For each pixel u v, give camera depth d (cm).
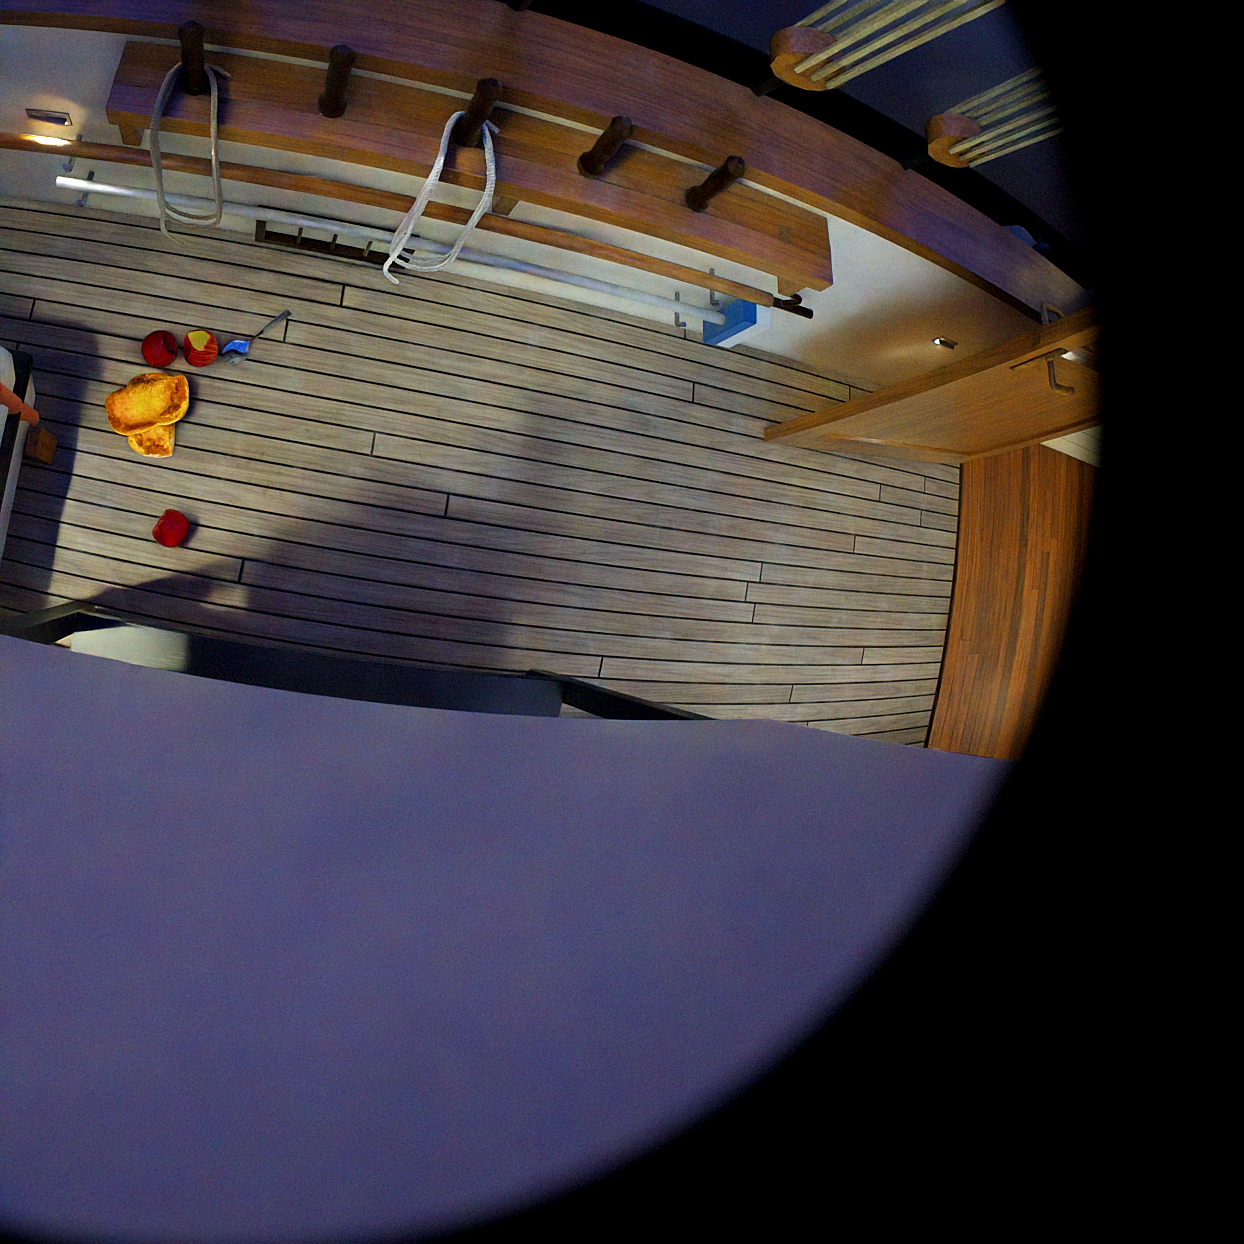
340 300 180.8
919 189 102.4
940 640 159.3
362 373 177.4
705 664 162.4
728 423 174.5
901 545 166.3
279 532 170.6
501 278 178.6
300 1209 8.4
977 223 101.5
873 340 150.3
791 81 92.2
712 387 176.4
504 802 44.0
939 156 89.8
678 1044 13.4
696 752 60.5
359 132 112.4
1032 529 164.5
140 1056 14.2
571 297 179.4
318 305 180.6
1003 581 161.5
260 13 106.1
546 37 105.8
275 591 168.0
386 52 104.7
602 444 173.8
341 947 22.4
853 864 24.8
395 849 34.0
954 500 168.3
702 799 43.0
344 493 172.1
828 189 101.6
